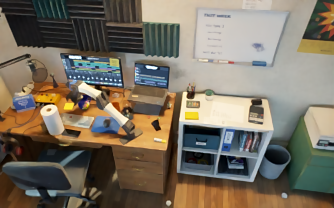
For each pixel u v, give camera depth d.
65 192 2.179
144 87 2.484
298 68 2.277
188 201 2.601
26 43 2.485
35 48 2.565
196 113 2.365
